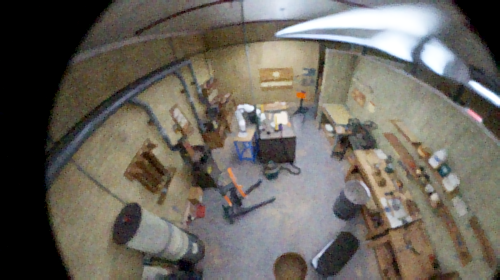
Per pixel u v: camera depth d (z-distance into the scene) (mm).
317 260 1869
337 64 3004
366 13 217
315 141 4112
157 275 1026
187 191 2828
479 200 771
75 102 554
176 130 2450
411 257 1329
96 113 762
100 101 858
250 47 3797
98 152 908
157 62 1703
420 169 1523
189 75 2837
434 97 1250
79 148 669
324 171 3390
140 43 1214
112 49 803
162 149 2104
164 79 1985
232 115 4875
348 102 3714
